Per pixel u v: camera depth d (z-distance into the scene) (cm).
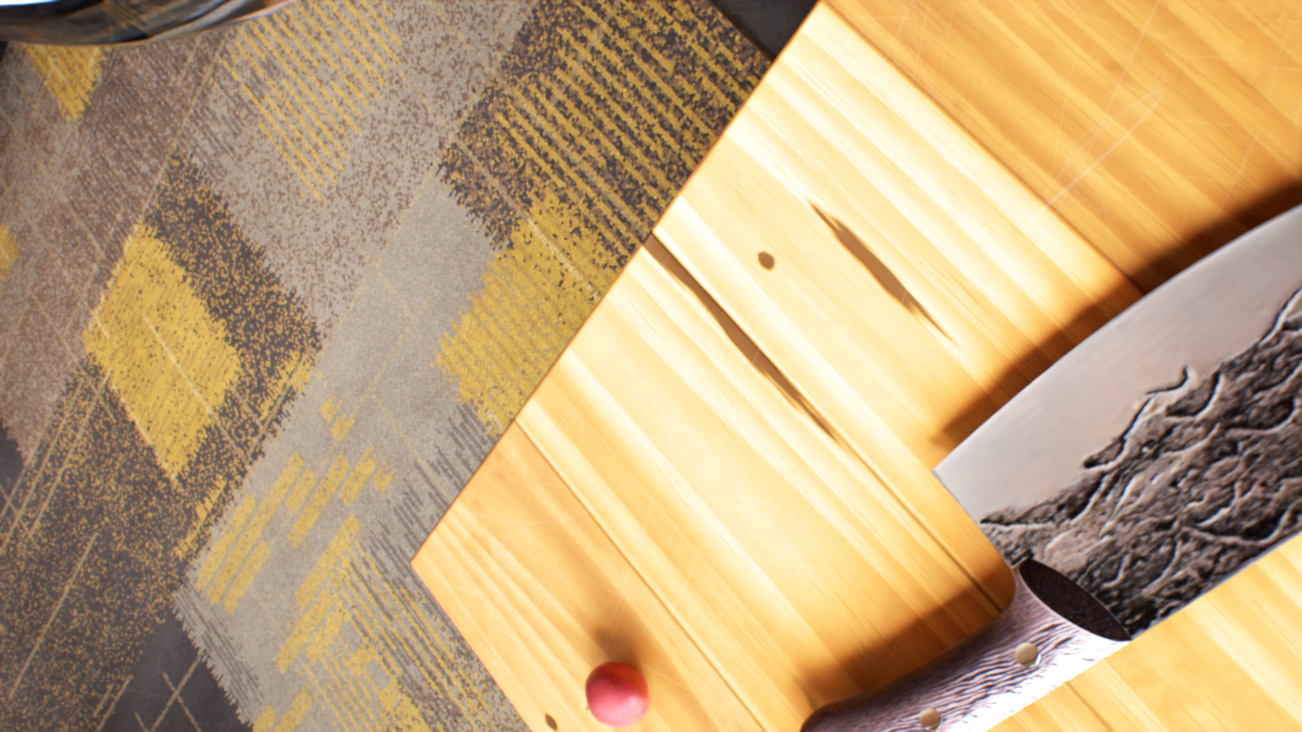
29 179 192.6
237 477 171.2
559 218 133.9
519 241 137.5
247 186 163.0
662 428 40.4
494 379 141.9
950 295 34.3
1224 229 30.2
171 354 176.7
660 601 41.2
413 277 147.5
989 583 34.6
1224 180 30.0
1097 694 33.2
